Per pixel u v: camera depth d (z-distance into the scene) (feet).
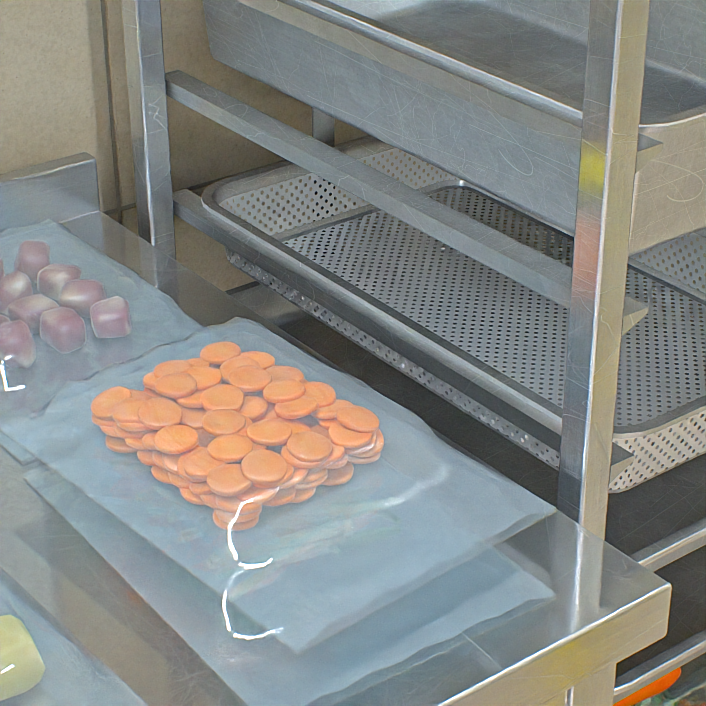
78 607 3.248
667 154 3.460
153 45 4.573
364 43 3.873
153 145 4.701
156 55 4.592
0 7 4.563
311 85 4.283
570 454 3.566
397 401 4.784
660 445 3.858
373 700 3.011
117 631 3.184
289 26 4.257
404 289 4.779
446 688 3.039
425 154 3.992
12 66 4.653
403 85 3.953
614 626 3.238
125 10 4.541
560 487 3.629
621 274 3.362
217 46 4.596
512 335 4.539
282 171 5.012
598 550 3.405
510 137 3.700
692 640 4.219
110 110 4.912
